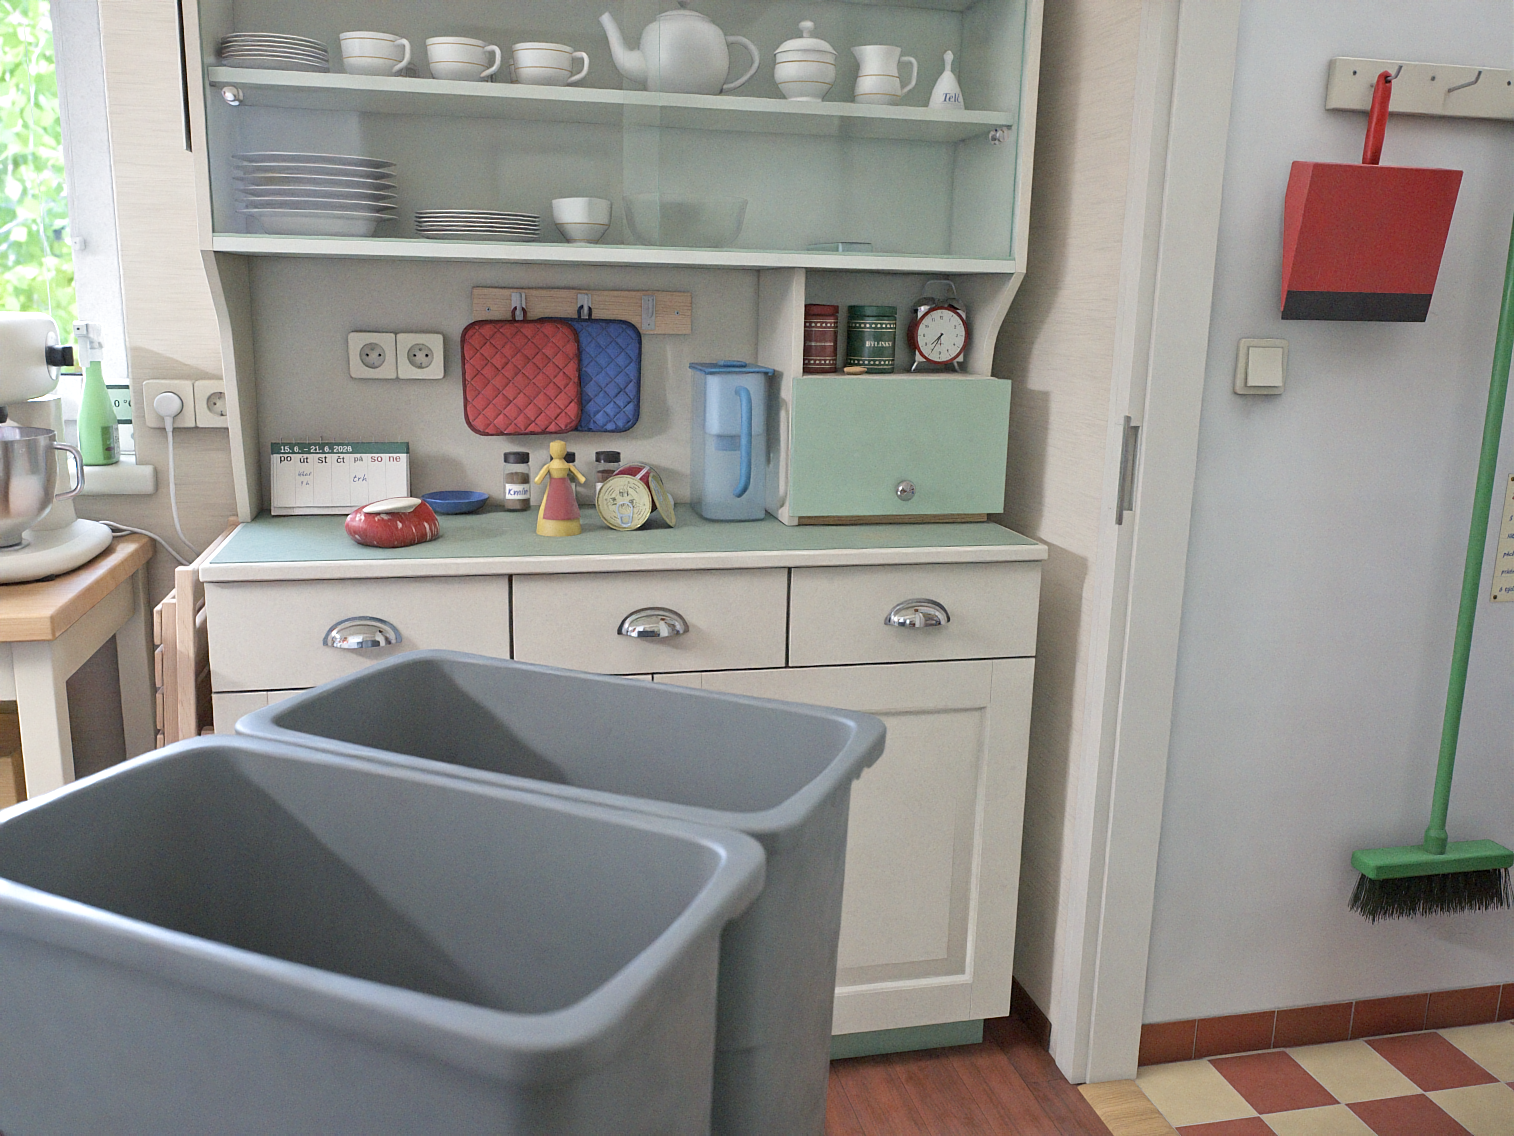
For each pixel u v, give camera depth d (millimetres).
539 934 925
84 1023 764
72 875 907
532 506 2117
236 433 1864
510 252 1771
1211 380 1851
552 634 1763
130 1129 766
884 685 1891
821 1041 1079
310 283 1983
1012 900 2020
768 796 1148
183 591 1649
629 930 889
